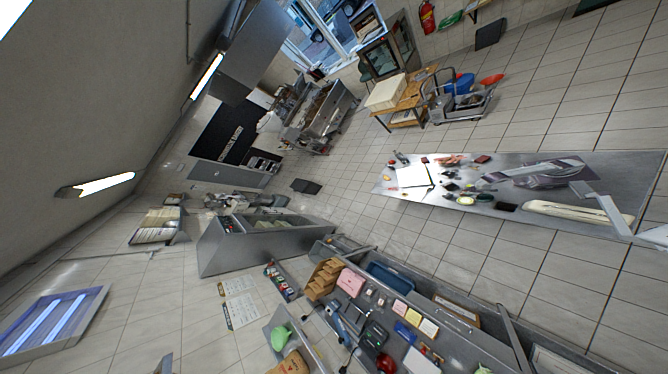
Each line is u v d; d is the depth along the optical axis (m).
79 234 1.601
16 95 0.514
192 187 3.995
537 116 1.614
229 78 2.046
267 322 1.111
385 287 1.115
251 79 2.162
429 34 2.460
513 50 2.037
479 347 0.763
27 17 0.432
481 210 0.960
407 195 1.276
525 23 2.081
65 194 1.034
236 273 1.556
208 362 0.820
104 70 0.778
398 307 1.004
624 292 0.994
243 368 0.826
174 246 1.790
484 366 0.728
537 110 1.634
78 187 1.085
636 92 1.284
